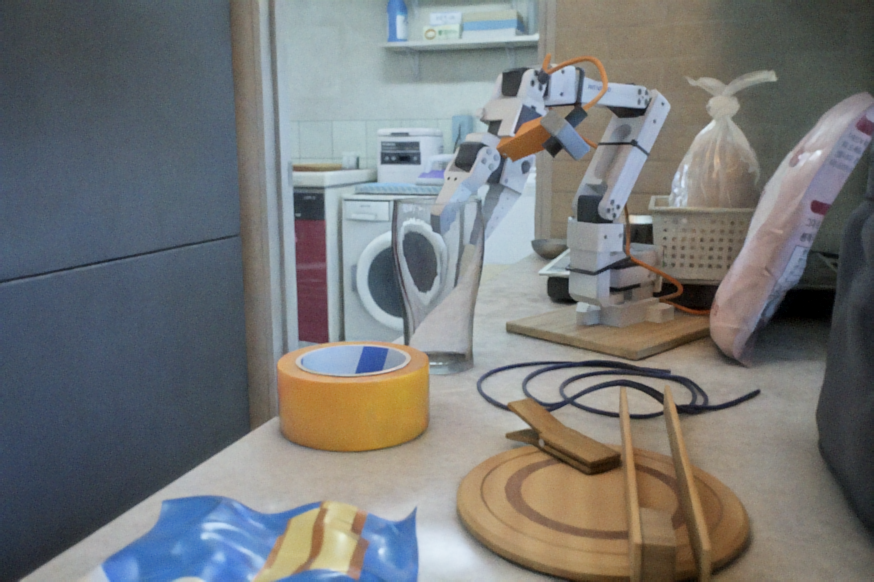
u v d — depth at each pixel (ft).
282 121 6.060
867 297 1.332
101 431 4.592
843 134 2.112
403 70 13.002
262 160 5.954
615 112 2.651
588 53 5.049
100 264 4.515
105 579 1.124
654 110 2.583
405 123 13.154
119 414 4.730
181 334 5.263
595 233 2.558
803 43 4.645
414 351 1.903
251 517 1.352
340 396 1.657
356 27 13.133
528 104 2.280
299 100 13.706
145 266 4.879
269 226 6.051
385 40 13.011
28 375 4.060
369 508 1.423
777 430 1.807
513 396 2.054
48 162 4.106
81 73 4.288
